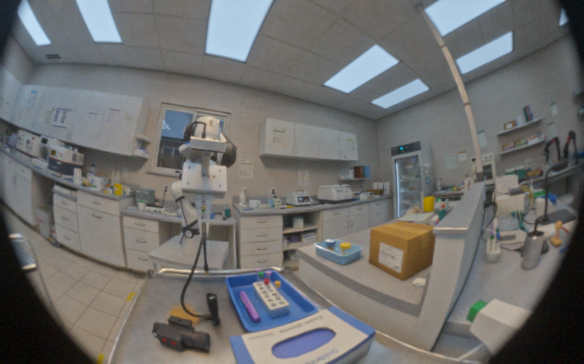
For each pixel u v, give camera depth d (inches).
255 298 13.80
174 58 74.65
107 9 32.73
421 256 13.65
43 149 24.88
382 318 9.99
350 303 14.42
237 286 15.68
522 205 10.69
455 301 5.55
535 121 28.62
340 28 61.74
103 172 55.61
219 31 62.89
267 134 93.06
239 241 64.45
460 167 82.04
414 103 121.28
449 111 94.13
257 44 72.15
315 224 86.88
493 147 60.34
